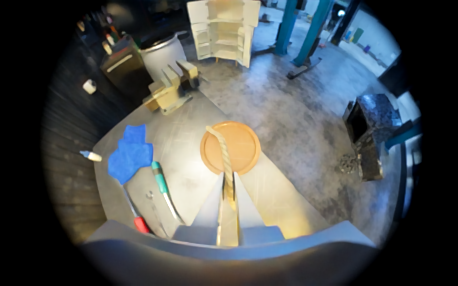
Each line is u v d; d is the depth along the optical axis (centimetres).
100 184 27.9
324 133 140.2
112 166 27.9
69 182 16.6
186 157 33.9
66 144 20.7
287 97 168.0
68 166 18.7
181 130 37.9
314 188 109.0
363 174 94.9
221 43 177.1
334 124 147.6
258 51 221.4
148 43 78.4
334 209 95.1
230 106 157.9
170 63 96.0
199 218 5.2
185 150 34.8
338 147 130.3
